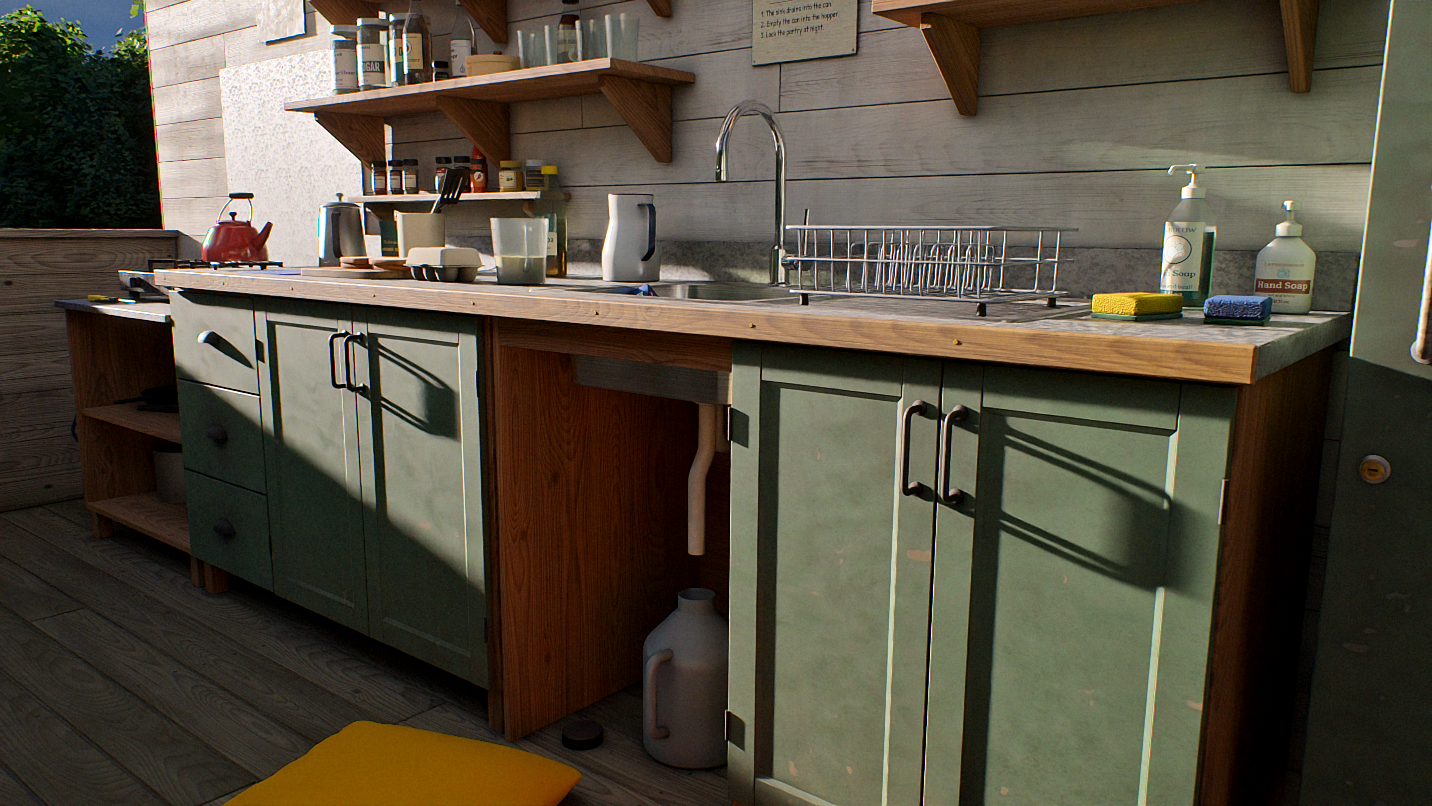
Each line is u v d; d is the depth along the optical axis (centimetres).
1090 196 177.5
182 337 269.5
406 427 210.3
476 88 239.7
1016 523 128.3
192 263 309.8
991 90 186.1
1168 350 111.4
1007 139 185.4
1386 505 112.6
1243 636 127.5
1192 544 114.8
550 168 244.6
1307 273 147.3
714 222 230.6
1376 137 108.9
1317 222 156.5
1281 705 157.3
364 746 178.1
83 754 198.9
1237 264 162.8
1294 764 168.6
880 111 200.8
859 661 146.2
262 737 206.0
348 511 228.8
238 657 244.1
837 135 207.6
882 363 137.0
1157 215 170.9
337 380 224.8
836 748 150.9
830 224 211.4
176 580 296.8
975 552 132.1
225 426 260.6
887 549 140.8
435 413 203.3
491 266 279.4
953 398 131.0
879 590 142.5
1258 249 162.1
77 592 286.5
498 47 268.5
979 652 134.0
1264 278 149.9
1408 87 106.5
